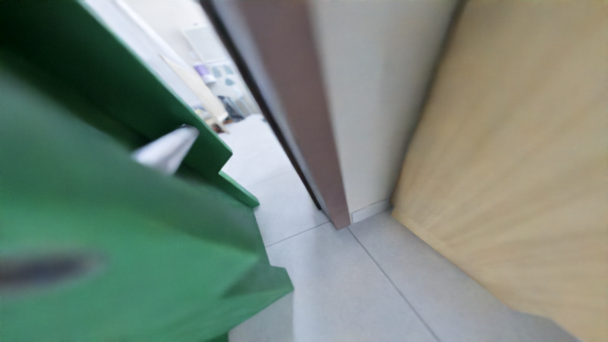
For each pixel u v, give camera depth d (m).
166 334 0.126
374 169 0.228
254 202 0.498
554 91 0.086
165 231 0.058
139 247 0.055
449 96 0.131
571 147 0.092
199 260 0.077
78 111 0.175
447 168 0.171
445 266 0.264
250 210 0.475
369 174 0.234
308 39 0.084
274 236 0.396
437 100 0.141
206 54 2.065
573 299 0.135
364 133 0.164
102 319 0.073
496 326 0.198
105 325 0.077
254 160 0.897
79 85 0.193
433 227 0.254
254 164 0.844
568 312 0.145
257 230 0.407
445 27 0.112
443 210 0.212
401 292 0.247
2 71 0.135
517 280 0.173
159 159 0.117
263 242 0.387
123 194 0.053
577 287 0.128
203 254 0.075
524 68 0.090
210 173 0.357
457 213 0.194
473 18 0.096
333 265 0.304
